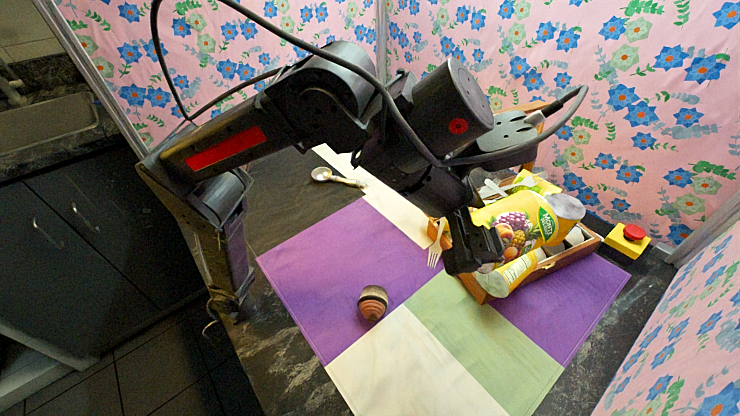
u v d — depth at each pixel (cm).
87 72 68.2
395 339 61.2
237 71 90.0
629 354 56.5
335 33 103.2
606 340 59.6
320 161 105.8
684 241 67.5
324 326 63.7
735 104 54.0
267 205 90.9
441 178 28.0
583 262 72.4
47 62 109.9
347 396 54.3
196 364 125.6
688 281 57.6
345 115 22.4
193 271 131.9
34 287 96.1
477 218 36.8
